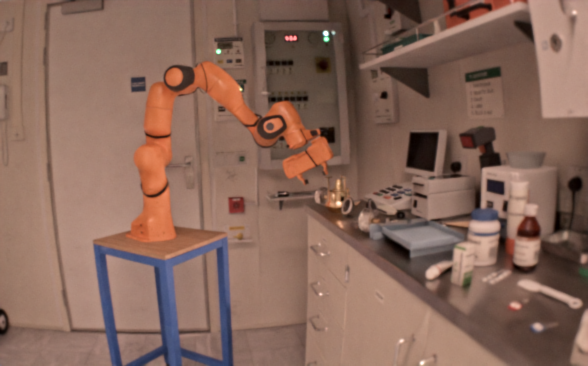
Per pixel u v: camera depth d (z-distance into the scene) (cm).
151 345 222.0
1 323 219.0
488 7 79.9
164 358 197.8
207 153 234.7
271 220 239.2
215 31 233.3
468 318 49.8
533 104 88.8
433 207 111.8
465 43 98.6
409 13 149.0
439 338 59.2
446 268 70.1
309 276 156.5
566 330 36.2
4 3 225.9
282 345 216.1
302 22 220.4
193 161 235.5
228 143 236.2
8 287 233.2
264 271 240.2
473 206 112.6
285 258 240.5
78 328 236.1
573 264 56.2
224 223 237.9
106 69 231.0
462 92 126.6
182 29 232.2
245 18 233.8
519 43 91.1
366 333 94.6
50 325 235.5
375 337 88.5
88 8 224.4
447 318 55.9
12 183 230.9
